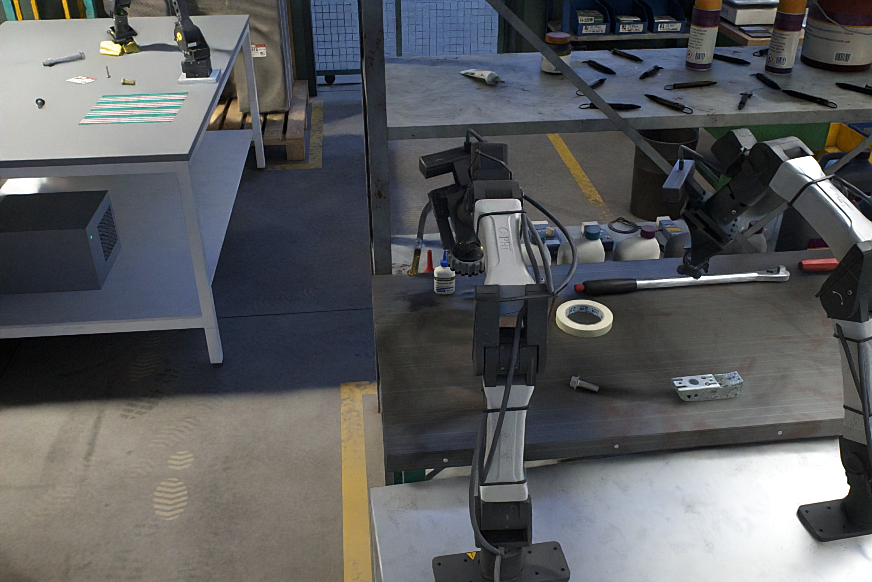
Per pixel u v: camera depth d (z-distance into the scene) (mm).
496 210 1129
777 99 1880
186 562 2231
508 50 5885
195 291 3007
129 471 2531
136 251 3270
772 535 1275
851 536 1269
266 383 2911
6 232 2861
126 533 2318
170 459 2578
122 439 2657
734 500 1338
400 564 1228
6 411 2777
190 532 2322
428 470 2368
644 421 1434
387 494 1351
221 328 3211
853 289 1173
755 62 2142
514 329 1045
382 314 1729
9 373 2960
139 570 2207
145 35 3800
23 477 2508
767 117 1811
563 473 1393
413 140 4955
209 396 2848
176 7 3111
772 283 1838
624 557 1239
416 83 1982
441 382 1529
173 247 3299
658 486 1366
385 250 1869
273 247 3785
